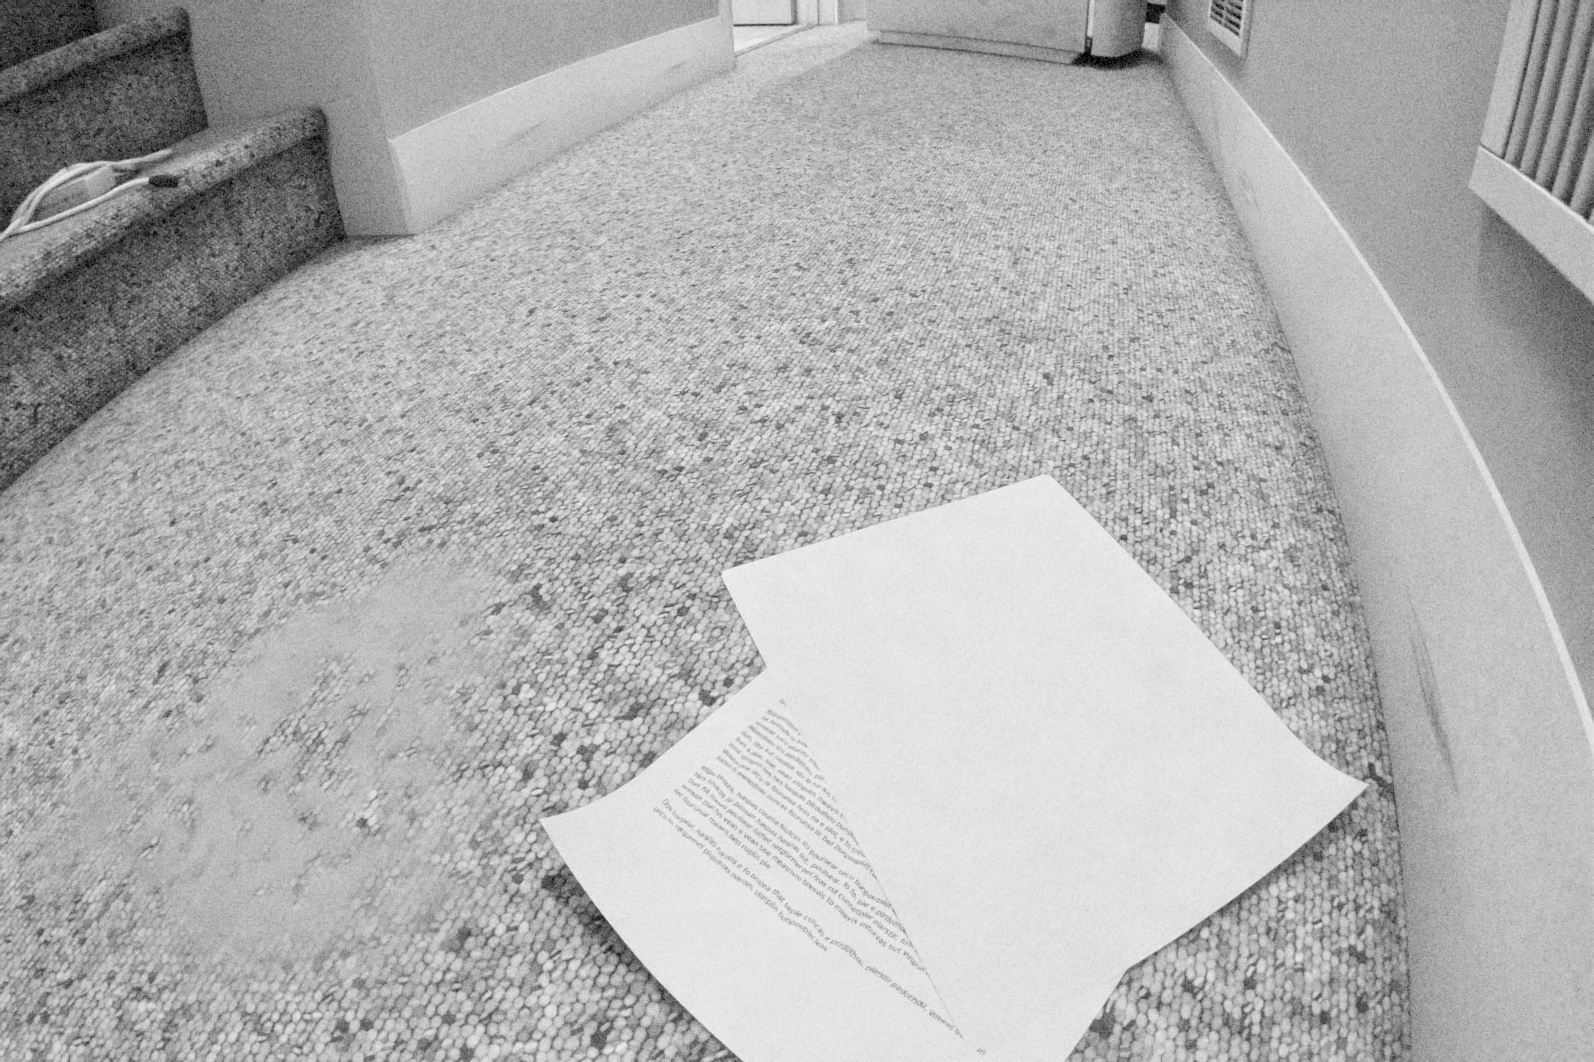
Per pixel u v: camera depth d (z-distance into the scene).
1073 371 0.608
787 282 0.738
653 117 1.301
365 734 0.374
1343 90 0.536
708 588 0.449
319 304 0.793
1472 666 0.275
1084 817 0.331
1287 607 0.416
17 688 0.389
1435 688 0.304
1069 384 0.594
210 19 0.792
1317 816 0.307
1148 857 0.314
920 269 0.753
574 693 0.397
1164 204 0.922
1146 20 2.825
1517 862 0.206
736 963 0.292
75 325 0.618
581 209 0.935
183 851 0.317
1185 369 0.611
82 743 0.361
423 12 0.830
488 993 0.280
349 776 0.357
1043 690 0.385
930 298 0.705
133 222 0.638
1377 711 0.356
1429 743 0.298
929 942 0.294
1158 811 0.330
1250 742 0.351
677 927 0.304
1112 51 1.662
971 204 0.896
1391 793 0.319
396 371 0.656
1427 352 0.386
